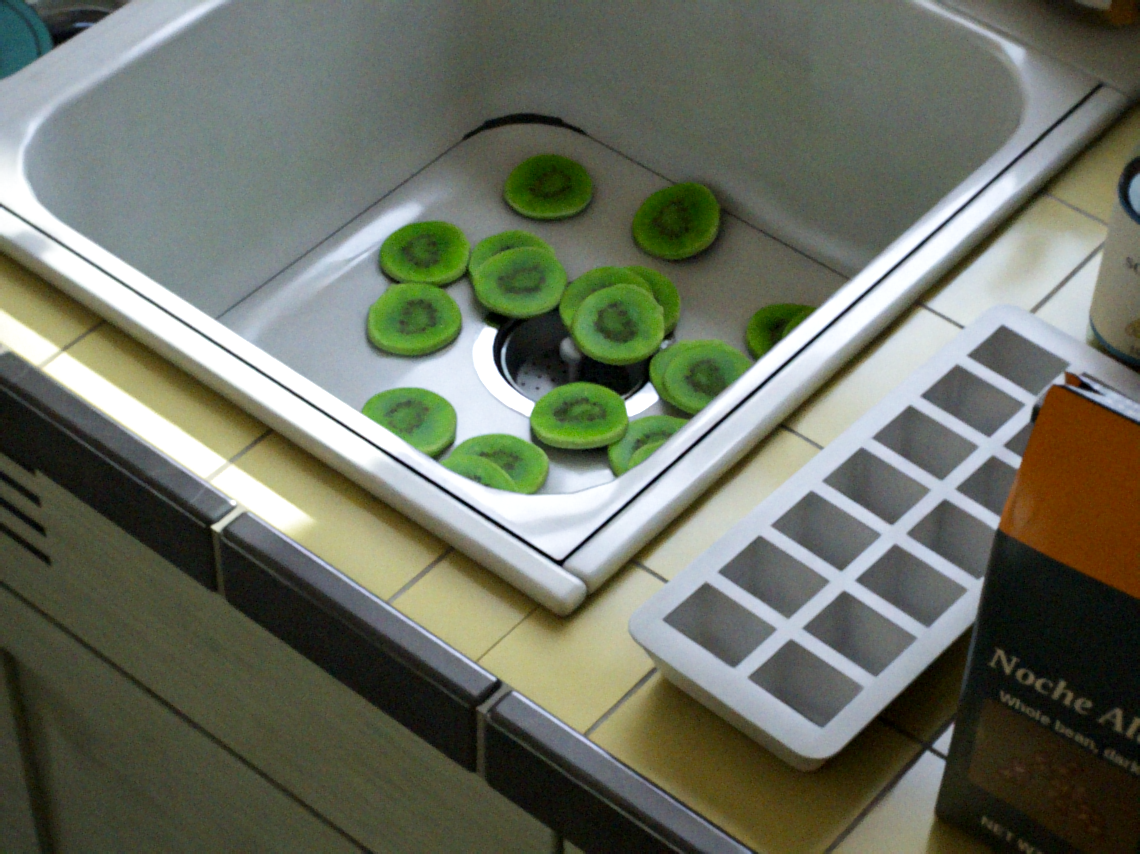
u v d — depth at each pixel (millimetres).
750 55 1499
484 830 1188
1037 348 1200
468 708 1086
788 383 1205
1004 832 1029
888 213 1490
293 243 1520
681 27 1523
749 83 1510
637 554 1147
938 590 1108
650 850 1052
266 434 1191
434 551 1145
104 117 1359
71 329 1235
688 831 1041
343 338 1491
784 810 1054
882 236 1502
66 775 1506
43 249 1256
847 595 1094
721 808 1054
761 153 1532
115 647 1342
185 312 1228
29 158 1309
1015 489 923
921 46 1415
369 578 1134
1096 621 925
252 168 1470
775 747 1058
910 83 1433
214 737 1331
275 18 1431
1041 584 930
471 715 1088
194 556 1173
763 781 1064
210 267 1478
